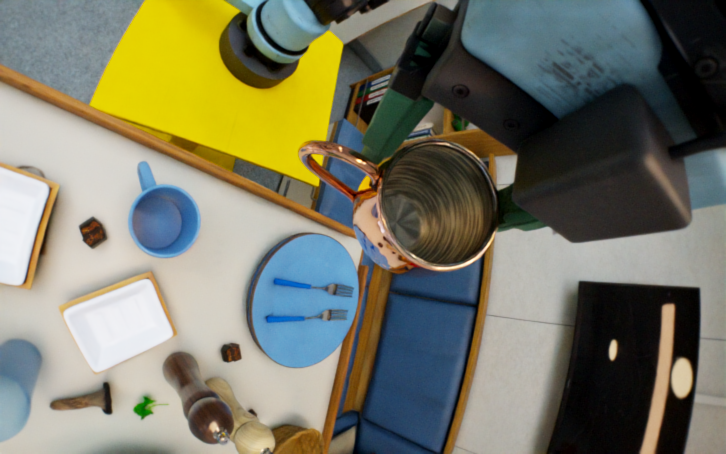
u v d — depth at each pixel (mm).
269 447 244
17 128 154
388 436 944
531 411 696
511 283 910
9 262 147
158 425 274
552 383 686
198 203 346
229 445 359
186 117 335
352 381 1156
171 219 310
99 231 231
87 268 228
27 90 149
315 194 1007
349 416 1092
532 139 56
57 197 199
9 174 134
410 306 1089
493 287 955
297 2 273
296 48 353
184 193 249
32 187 156
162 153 296
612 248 677
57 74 505
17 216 154
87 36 550
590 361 580
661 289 485
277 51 344
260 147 442
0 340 141
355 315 595
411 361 1005
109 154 244
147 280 254
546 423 644
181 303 325
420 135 1219
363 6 314
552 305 779
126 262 268
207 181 355
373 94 1518
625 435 422
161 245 300
